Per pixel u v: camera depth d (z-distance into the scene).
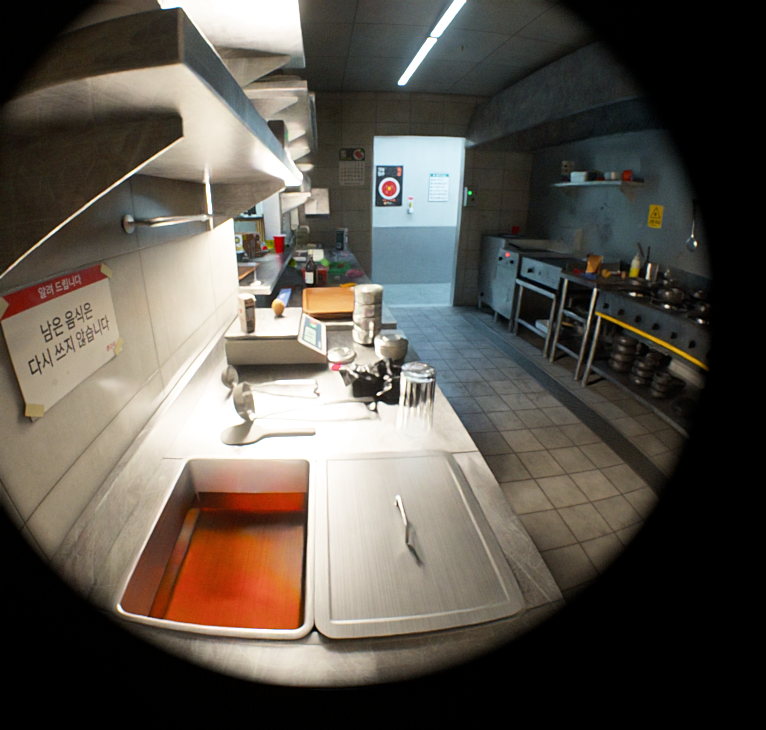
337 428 0.725
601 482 1.487
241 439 0.685
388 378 0.886
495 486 0.553
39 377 0.361
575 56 1.999
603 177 2.684
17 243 0.259
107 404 0.498
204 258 0.969
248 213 8.651
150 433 0.589
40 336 0.366
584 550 1.147
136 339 0.596
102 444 0.477
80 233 0.445
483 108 3.472
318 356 0.989
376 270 5.592
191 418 0.761
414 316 4.032
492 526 0.476
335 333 1.261
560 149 3.376
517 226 3.902
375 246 5.474
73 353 0.425
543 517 1.345
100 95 0.171
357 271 2.238
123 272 0.557
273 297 1.769
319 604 0.371
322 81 3.327
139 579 0.409
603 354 2.446
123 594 0.365
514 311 3.382
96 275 0.480
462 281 4.318
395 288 5.378
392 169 5.122
